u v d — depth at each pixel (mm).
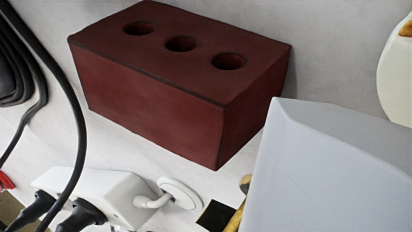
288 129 51
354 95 154
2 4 252
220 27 161
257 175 75
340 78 152
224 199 285
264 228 58
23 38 282
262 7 149
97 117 308
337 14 134
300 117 53
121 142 317
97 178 373
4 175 728
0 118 471
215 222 221
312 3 136
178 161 283
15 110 415
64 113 342
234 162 240
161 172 314
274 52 148
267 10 148
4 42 290
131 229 344
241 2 153
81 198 367
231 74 137
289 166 50
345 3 129
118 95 159
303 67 158
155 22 162
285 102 67
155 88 139
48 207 435
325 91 161
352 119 56
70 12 224
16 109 411
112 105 169
